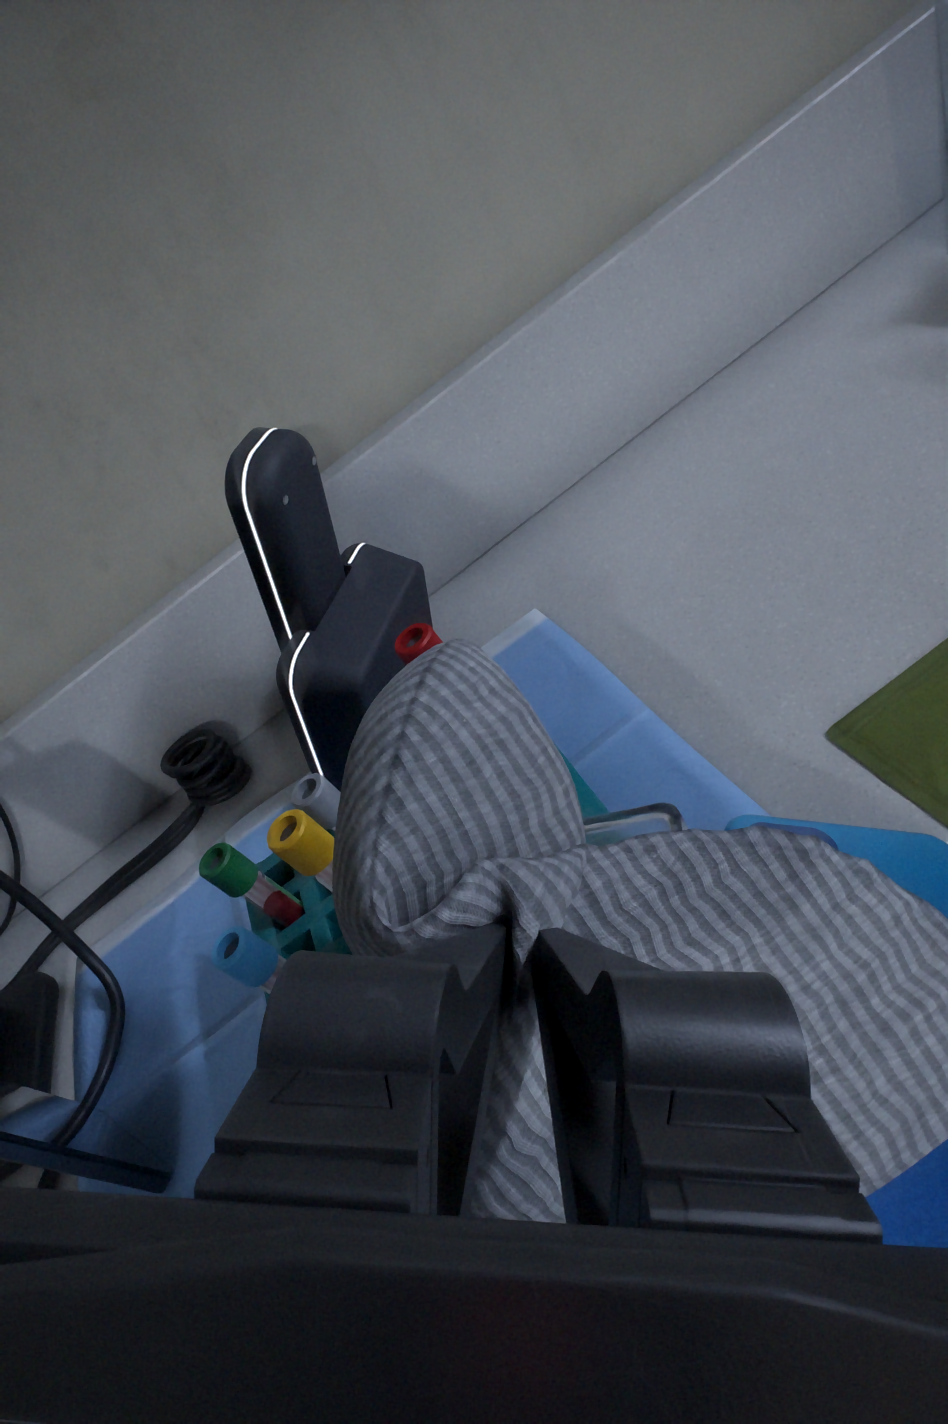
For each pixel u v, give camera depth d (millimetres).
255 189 389
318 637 383
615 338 472
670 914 169
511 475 493
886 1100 170
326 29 368
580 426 493
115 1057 391
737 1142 76
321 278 419
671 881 168
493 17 388
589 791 289
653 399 501
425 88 393
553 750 174
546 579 465
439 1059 90
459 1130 120
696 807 316
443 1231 66
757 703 335
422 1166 79
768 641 353
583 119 425
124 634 466
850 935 178
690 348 493
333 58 374
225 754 480
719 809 311
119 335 400
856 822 282
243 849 443
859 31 453
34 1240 65
